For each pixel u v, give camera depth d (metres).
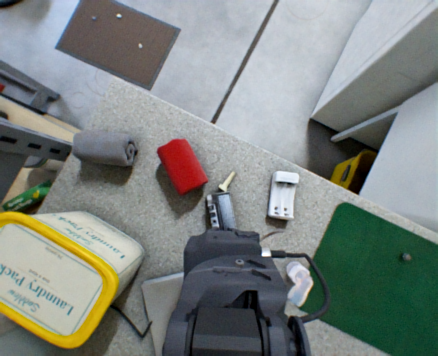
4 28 1.318
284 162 0.355
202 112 1.264
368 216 0.344
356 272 0.339
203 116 1.262
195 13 1.304
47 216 0.275
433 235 0.343
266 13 1.298
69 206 0.356
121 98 0.367
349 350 0.334
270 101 1.261
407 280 0.337
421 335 0.331
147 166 0.358
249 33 1.290
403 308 0.334
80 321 0.230
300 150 1.240
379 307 0.335
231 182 0.354
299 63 1.273
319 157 1.235
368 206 0.348
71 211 0.356
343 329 0.334
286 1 1.300
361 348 0.334
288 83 1.267
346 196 0.350
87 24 1.303
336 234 0.343
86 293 0.232
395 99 0.795
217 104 1.265
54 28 1.312
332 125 1.179
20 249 0.236
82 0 1.316
